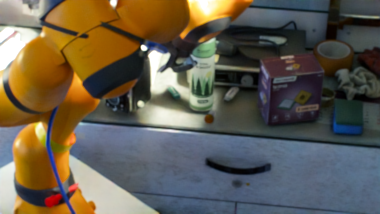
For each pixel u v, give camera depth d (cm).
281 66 237.0
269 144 239.0
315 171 241.7
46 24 170.9
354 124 236.4
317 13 267.5
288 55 255.5
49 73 172.3
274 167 242.6
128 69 168.8
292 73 234.6
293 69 236.0
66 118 199.9
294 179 243.9
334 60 255.2
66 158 208.2
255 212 251.1
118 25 170.6
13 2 277.6
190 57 226.5
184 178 248.0
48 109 188.3
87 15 168.0
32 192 208.0
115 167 248.9
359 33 269.2
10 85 185.6
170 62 229.2
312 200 246.7
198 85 240.7
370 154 236.9
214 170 245.5
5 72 186.0
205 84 240.5
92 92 170.2
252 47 258.4
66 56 171.4
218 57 254.3
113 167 249.0
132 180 250.5
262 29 264.7
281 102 237.7
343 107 241.3
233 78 251.7
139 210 224.5
